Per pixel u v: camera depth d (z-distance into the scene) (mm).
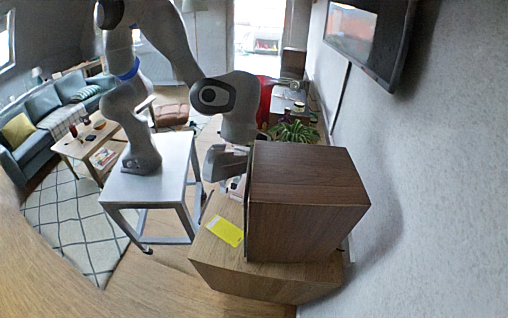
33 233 850
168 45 402
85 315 581
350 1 494
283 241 377
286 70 1686
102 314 628
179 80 3301
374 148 457
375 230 376
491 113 109
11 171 872
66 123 1549
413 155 286
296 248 399
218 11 2430
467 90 150
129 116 599
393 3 243
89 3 2310
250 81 437
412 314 165
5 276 435
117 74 515
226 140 480
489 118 113
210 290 877
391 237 306
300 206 292
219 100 416
